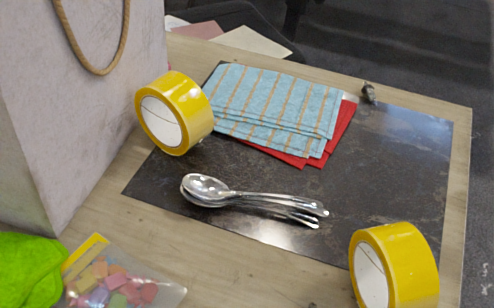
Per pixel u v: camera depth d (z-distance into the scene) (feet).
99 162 2.071
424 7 8.830
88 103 1.859
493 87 7.133
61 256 1.751
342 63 7.324
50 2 1.476
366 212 2.060
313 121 2.365
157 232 1.930
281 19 8.166
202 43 2.928
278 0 8.650
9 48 1.348
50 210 1.772
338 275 1.835
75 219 1.949
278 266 1.850
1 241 1.775
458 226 2.033
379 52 7.612
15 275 1.719
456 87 7.067
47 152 1.665
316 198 2.101
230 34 4.906
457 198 2.147
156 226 1.951
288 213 1.995
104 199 2.033
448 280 1.840
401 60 7.488
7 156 1.569
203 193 2.007
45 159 1.663
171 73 2.128
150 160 2.206
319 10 8.473
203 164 2.207
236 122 2.364
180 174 2.155
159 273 1.798
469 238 5.098
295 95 2.503
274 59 2.847
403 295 1.476
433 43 7.923
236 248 1.898
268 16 8.214
